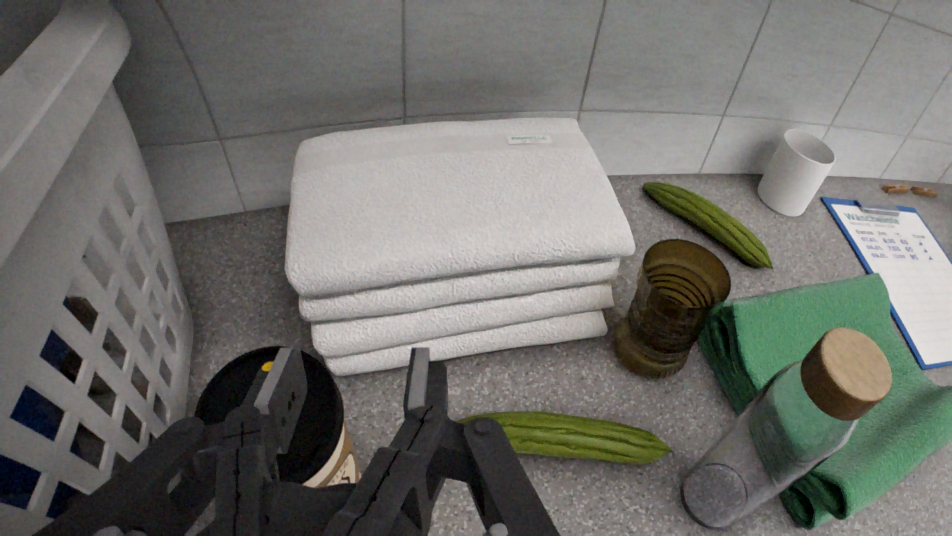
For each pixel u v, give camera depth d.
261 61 0.393
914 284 0.722
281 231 0.509
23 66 0.204
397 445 0.146
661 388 0.516
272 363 0.172
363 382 0.441
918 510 0.503
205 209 0.486
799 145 0.721
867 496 0.414
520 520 0.132
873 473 0.422
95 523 0.100
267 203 0.519
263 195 0.508
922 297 0.710
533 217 0.388
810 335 0.536
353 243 0.335
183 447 0.125
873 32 0.604
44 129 0.191
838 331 0.293
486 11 0.445
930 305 0.704
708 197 0.713
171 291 0.356
